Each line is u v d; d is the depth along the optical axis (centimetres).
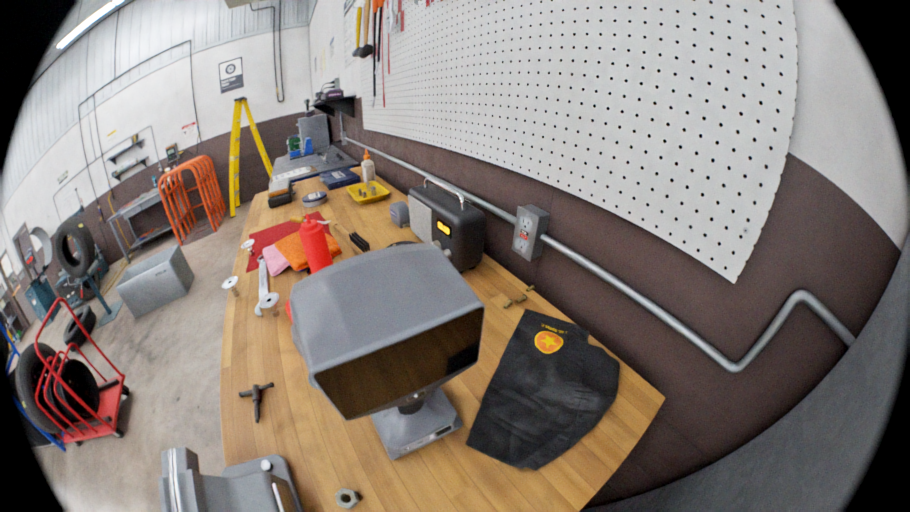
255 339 43.9
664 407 37.5
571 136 39.8
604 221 42.0
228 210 346.3
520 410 35.5
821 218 9.2
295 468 25.6
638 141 30.1
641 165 31.2
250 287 57.1
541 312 53.2
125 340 109.2
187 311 155.9
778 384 16.1
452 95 62.6
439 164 83.5
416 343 17.6
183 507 8.6
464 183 75.3
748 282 21.5
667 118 24.8
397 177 119.0
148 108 168.5
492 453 30.1
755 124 14.1
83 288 107.3
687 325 32.0
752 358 20.2
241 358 39.5
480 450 30.5
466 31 48.2
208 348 131.1
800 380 12.2
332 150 210.8
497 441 31.6
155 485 40.7
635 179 32.9
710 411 28.0
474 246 59.4
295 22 254.0
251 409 31.6
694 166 24.1
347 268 20.6
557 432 31.2
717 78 15.9
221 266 213.1
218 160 303.9
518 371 41.0
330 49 174.0
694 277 29.7
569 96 36.6
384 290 19.2
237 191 333.2
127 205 192.8
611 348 47.8
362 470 27.3
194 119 241.1
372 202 101.1
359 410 18.4
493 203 67.3
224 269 208.9
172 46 141.2
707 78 17.1
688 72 18.9
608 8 22.5
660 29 18.6
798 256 13.5
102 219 168.6
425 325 17.4
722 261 24.0
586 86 33.2
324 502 22.5
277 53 271.0
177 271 161.2
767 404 17.4
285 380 37.5
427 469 28.4
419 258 22.7
